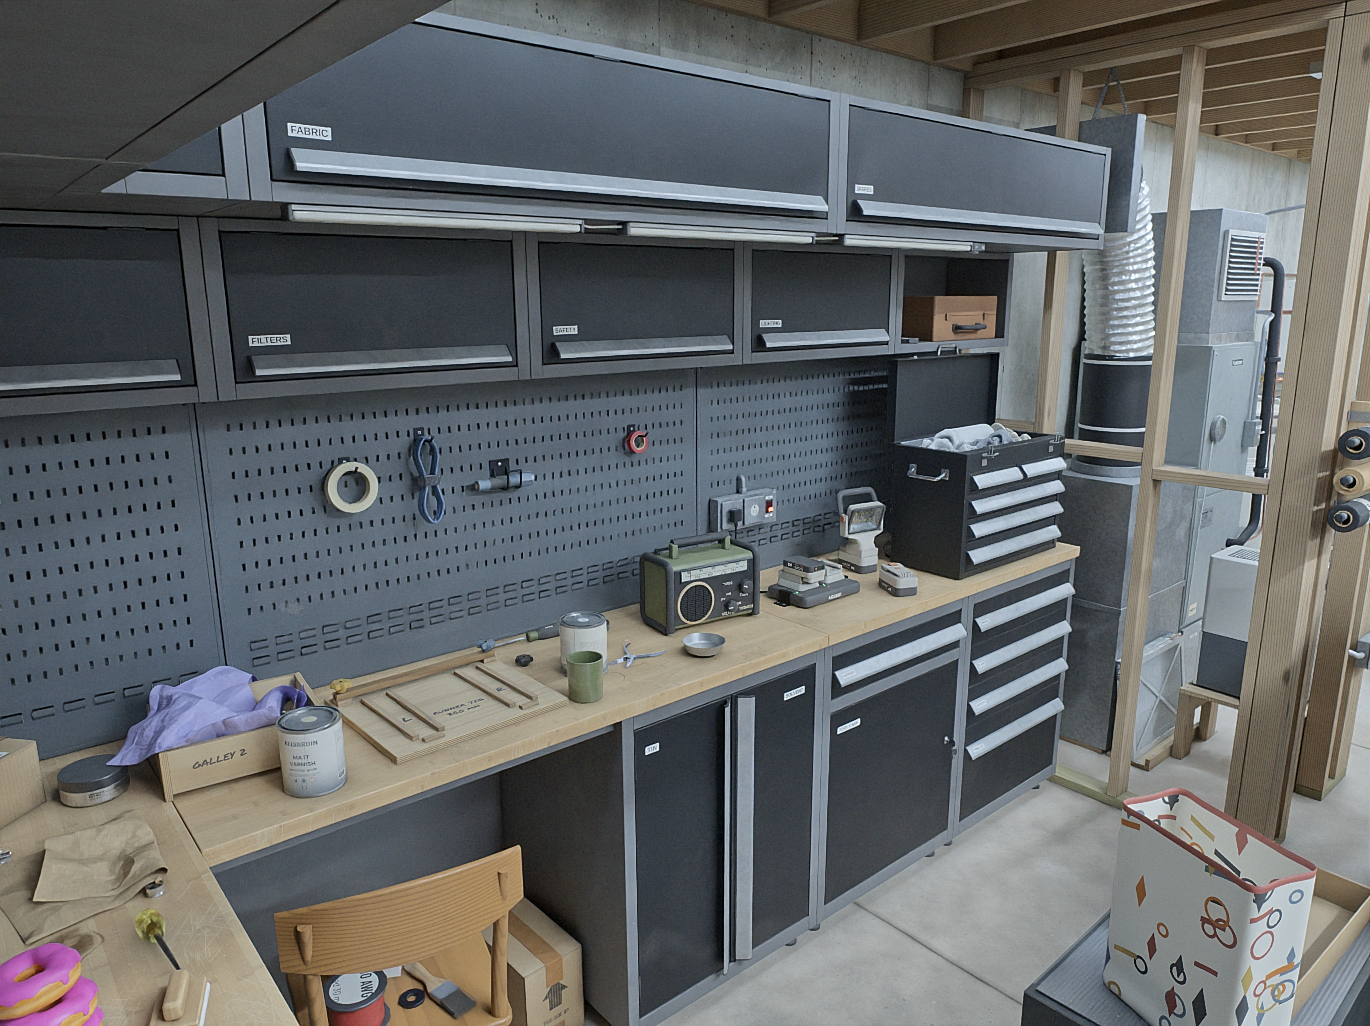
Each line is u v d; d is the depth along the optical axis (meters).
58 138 0.863
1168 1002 1.224
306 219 1.470
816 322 2.722
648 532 2.695
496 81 1.625
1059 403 4.247
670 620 2.428
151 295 1.622
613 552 2.624
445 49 1.557
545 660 2.293
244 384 1.744
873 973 2.556
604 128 1.781
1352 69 2.515
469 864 1.655
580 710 2.014
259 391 1.763
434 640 2.307
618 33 2.448
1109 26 3.142
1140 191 3.313
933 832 3.000
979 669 2.965
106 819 1.595
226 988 1.200
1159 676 3.815
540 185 1.681
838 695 2.552
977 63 3.384
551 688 2.128
